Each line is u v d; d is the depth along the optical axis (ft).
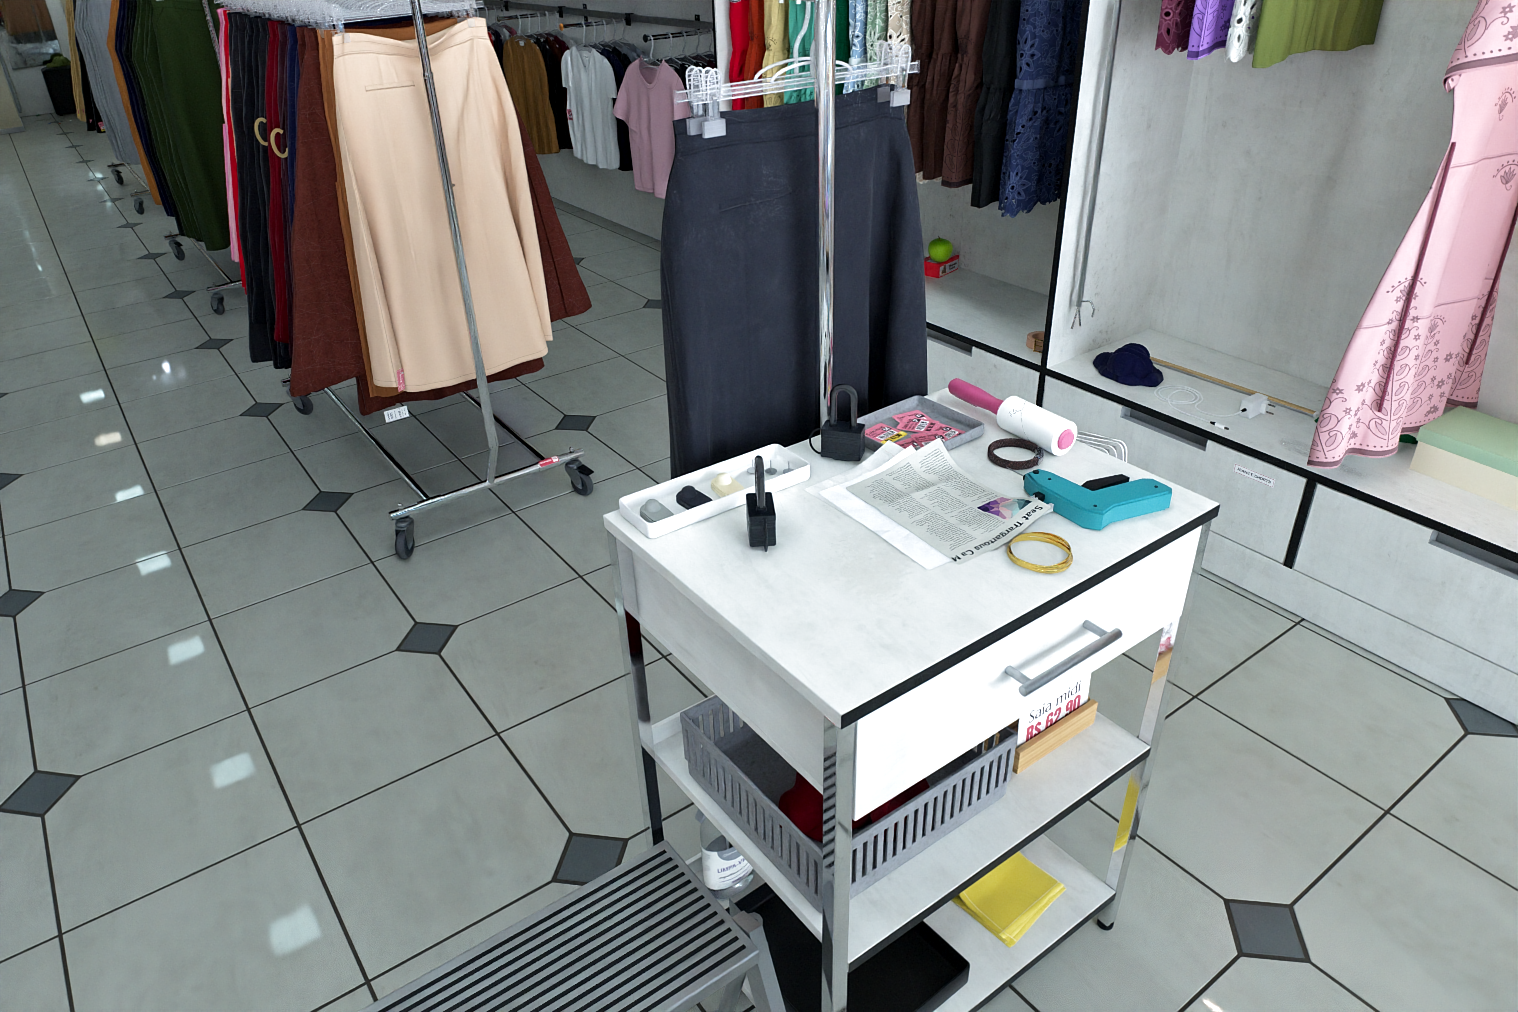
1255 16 6.553
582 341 12.840
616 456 10.130
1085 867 5.691
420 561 8.597
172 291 15.189
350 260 7.668
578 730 6.775
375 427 10.876
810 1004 4.669
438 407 11.264
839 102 4.236
